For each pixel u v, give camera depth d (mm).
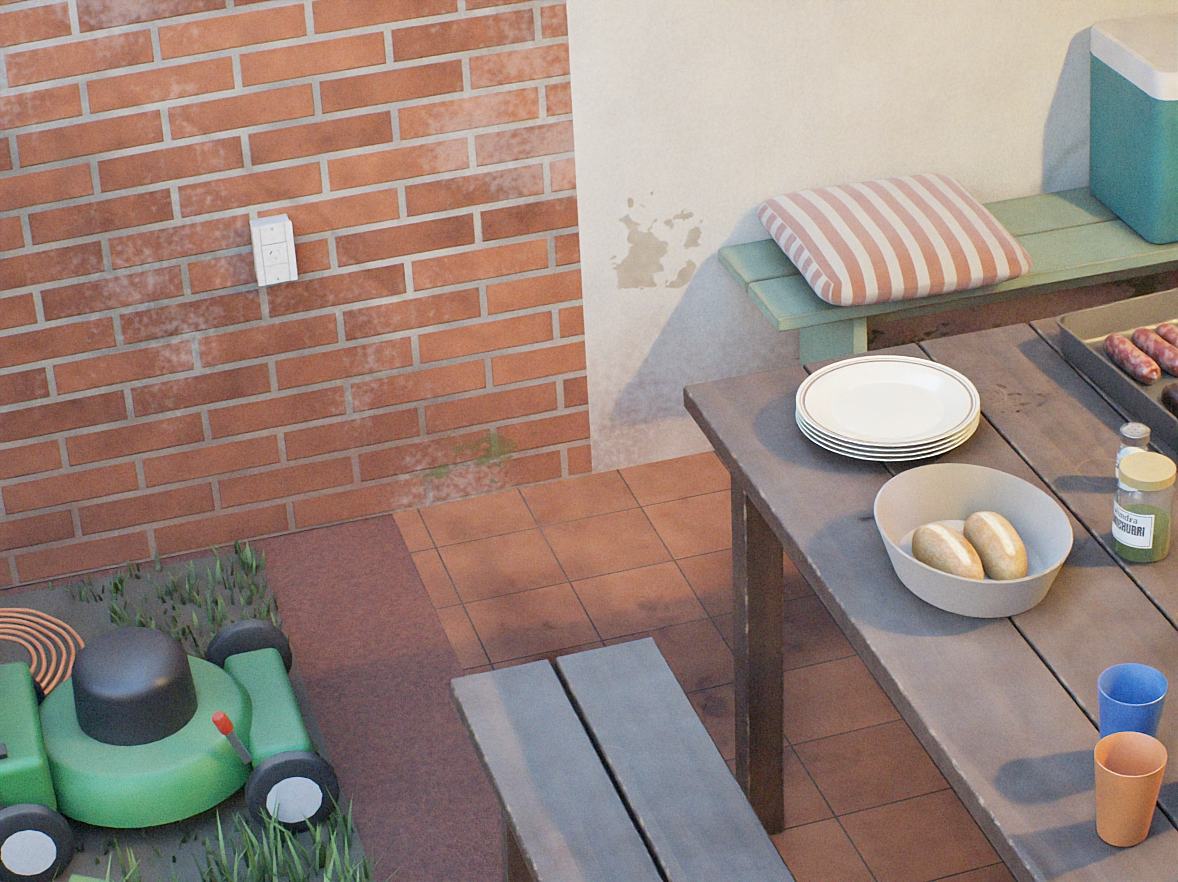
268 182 4164
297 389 4377
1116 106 4399
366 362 4392
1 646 4220
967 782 2557
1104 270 4362
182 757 3665
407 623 4242
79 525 4375
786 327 4216
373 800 3804
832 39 4353
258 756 3711
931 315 4710
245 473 4428
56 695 3822
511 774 3113
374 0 4060
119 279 4167
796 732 3901
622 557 4389
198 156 4101
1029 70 4507
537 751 3154
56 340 4185
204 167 4115
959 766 2579
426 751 3912
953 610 2830
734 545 3438
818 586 2935
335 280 4294
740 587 3448
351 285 4309
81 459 4312
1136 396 3195
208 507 4439
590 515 4521
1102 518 3002
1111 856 2428
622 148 4337
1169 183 4324
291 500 4484
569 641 4163
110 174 4068
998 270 4178
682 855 2952
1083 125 4602
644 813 3029
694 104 4336
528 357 4488
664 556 4385
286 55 4061
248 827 3746
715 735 3906
